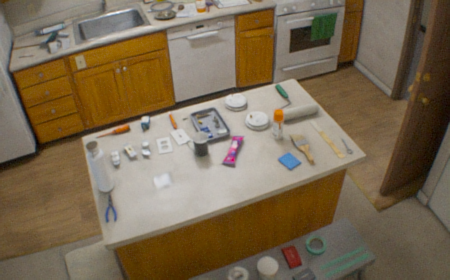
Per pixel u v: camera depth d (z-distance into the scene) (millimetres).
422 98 2235
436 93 2317
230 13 3217
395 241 2541
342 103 3724
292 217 2163
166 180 1829
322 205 2216
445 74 2234
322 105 3707
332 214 2339
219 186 1794
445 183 2495
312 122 2102
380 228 2636
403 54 3404
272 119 2136
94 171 1679
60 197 2940
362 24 3867
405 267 2374
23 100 2967
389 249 2497
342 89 3898
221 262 2176
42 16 3169
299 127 2080
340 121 3525
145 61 3221
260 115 2105
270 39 3532
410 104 2296
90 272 2418
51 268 2451
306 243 1992
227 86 3740
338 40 3825
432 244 2483
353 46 4023
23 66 2755
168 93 3505
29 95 2946
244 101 2205
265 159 1913
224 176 1839
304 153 1929
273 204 2004
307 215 2218
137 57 3159
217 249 2070
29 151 3135
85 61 2987
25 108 3177
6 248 2550
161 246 1863
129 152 1939
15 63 2768
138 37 3055
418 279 2289
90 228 2720
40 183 3053
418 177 2973
